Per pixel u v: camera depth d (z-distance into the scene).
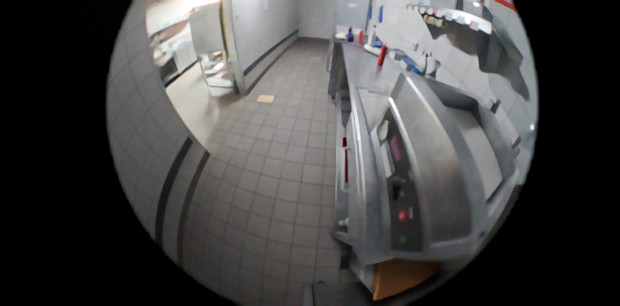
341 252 0.600
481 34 0.237
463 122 0.241
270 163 1.192
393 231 0.170
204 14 1.034
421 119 0.200
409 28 1.108
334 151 1.374
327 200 0.975
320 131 1.566
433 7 0.444
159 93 0.456
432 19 0.530
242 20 1.371
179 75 2.437
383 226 0.213
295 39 4.363
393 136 0.295
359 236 0.239
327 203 0.953
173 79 2.265
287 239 0.666
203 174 0.910
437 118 0.161
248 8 1.396
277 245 0.606
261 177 1.064
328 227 0.784
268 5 1.919
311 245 0.647
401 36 1.300
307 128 1.584
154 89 0.399
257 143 1.344
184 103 1.631
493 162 0.118
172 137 0.597
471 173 0.081
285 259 0.512
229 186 0.916
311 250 0.610
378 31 2.056
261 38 2.048
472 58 0.402
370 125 0.503
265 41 2.228
